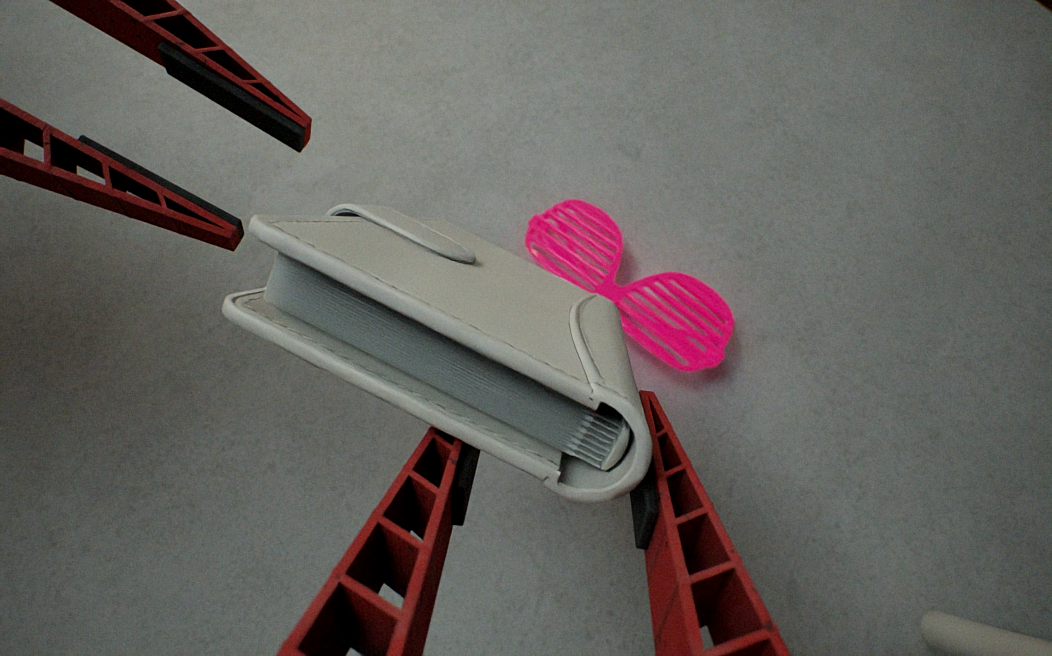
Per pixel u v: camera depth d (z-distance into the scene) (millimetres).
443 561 84
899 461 303
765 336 328
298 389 320
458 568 287
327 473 304
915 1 419
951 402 314
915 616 277
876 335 328
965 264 343
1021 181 363
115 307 339
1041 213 355
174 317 336
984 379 318
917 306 334
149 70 403
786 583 283
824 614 278
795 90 391
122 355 328
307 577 286
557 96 391
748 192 362
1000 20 411
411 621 62
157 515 297
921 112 383
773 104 387
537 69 400
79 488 302
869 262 344
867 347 325
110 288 343
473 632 276
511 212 359
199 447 309
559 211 343
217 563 289
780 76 395
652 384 319
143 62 406
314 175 370
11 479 304
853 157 371
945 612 277
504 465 304
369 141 379
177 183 369
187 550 291
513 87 394
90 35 415
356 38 412
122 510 298
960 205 358
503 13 419
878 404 314
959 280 339
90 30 417
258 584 285
